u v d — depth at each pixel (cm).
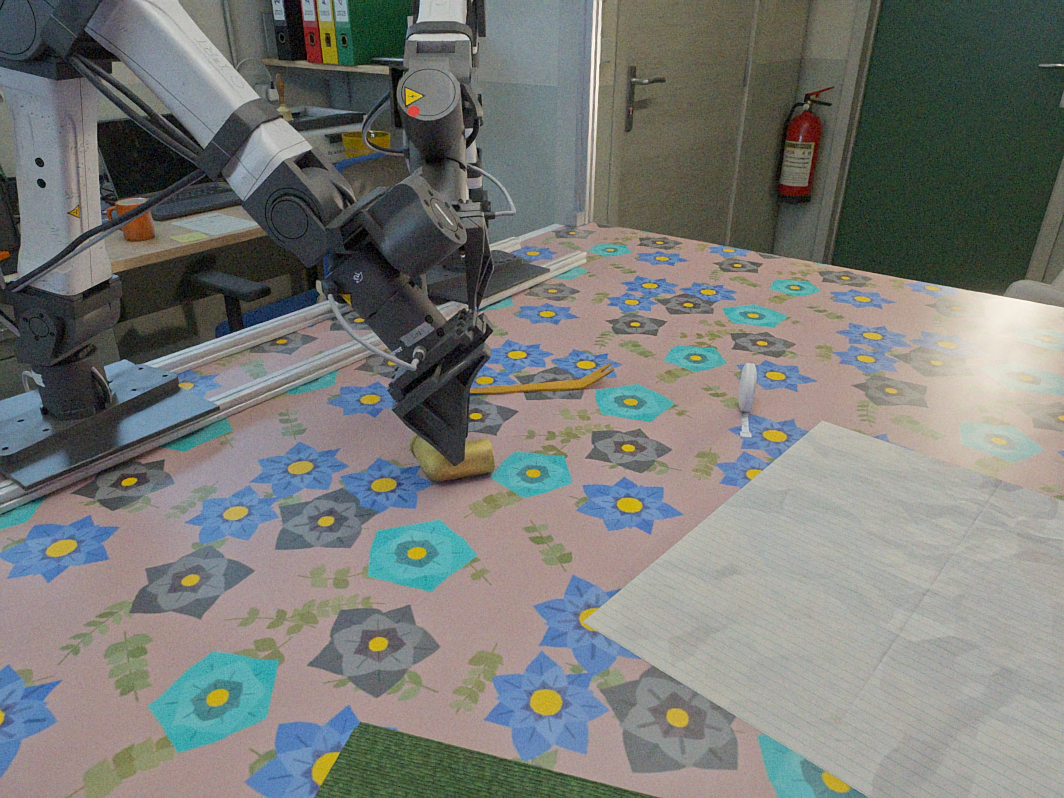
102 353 190.3
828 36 337.6
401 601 59.5
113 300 76.4
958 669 53.4
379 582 61.4
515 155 255.9
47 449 74.6
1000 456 78.2
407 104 68.9
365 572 62.5
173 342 281.2
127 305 256.9
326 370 95.1
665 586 60.9
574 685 52.2
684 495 72.1
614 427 83.6
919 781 45.8
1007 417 85.4
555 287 124.3
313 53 255.3
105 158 224.2
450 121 70.0
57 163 65.8
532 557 64.1
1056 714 50.0
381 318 66.8
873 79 341.4
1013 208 326.1
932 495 72.0
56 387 76.2
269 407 87.8
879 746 47.9
